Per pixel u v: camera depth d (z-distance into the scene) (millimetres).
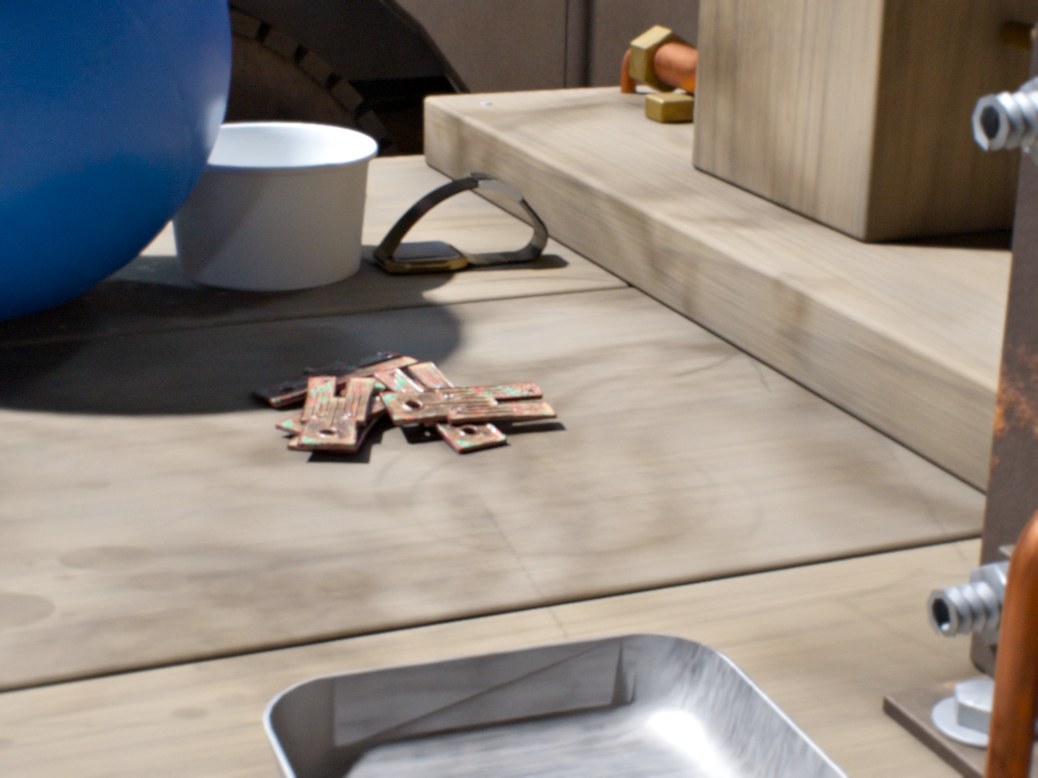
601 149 939
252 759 453
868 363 675
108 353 742
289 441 655
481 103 1047
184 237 836
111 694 481
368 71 2734
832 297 699
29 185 678
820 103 791
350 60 2719
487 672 450
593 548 574
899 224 776
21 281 715
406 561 563
